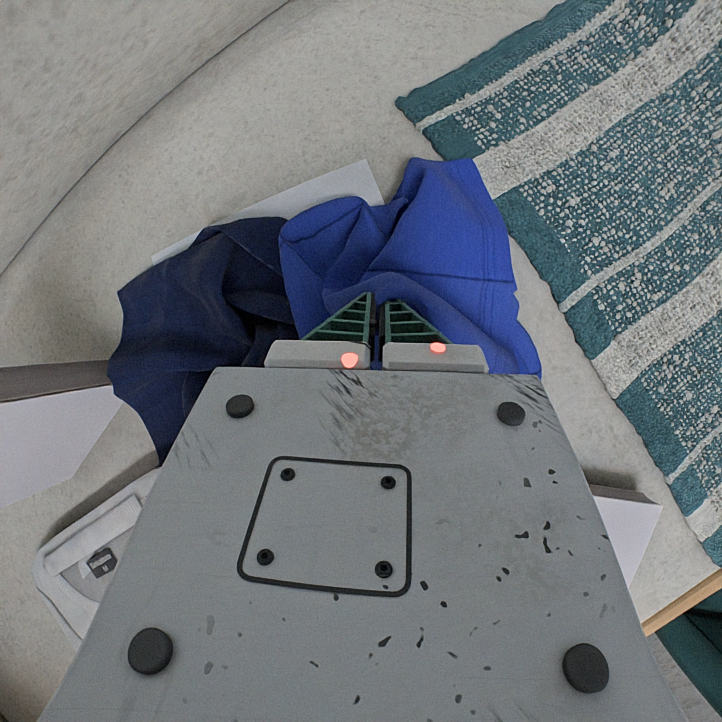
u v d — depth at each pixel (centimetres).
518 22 21.2
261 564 5.0
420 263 20.8
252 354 22.0
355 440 7.0
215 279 21.6
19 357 27.1
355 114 23.0
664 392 22.6
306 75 23.0
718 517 22.9
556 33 20.5
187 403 22.8
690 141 20.5
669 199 21.2
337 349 9.9
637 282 21.9
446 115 22.0
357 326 12.2
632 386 22.5
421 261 20.8
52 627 29.8
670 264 21.5
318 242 22.7
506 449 6.8
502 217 21.7
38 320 26.6
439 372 8.7
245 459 6.6
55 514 28.2
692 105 20.3
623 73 20.4
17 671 30.8
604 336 22.5
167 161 24.4
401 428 7.3
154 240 25.0
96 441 27.0
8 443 16.8
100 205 25.1
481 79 21.6
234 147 23.9
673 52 20.1
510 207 22.3
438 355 9.7
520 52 21.0
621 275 22.2
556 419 7.4
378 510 5.8
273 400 7.9
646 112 20.6
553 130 21.5
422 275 21.3
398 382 8.4
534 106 21.4
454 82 21.6
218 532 5.4
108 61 18.7
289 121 23.4
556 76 21.1
